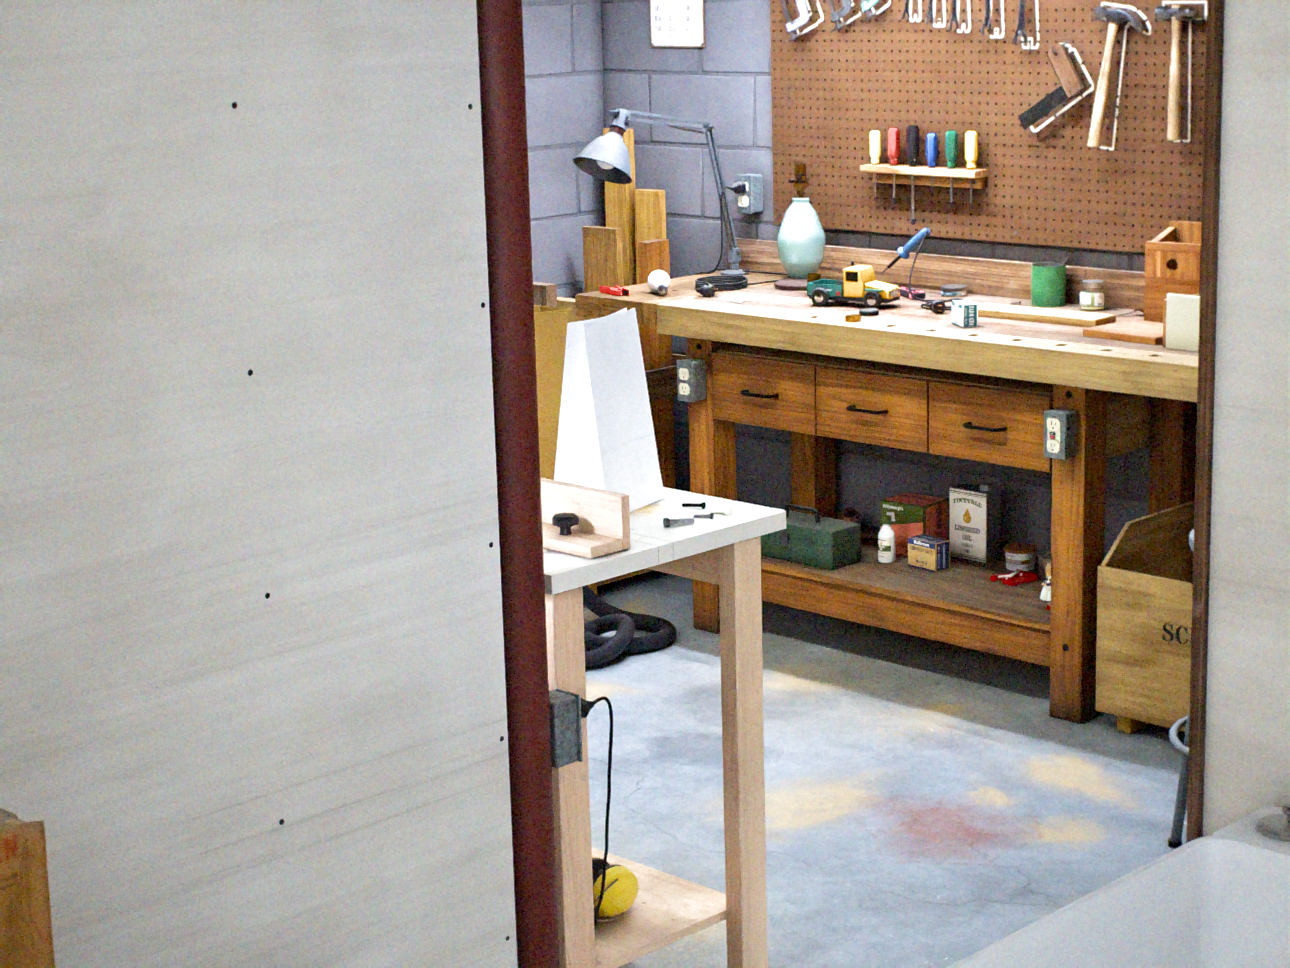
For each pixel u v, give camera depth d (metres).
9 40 2.622
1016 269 5.833
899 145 5.985
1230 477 2.395
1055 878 4.441
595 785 5.015
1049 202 5.720
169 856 2.932
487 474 3.227
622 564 3.507
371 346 3.051
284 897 3.073
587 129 6.773
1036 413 5.251
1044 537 5.945
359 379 3.044
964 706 5.469
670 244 6.709
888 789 4.940
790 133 6.276
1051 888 4.395
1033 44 5.672
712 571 3.822
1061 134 5.661
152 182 2.780
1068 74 5.568
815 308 5.771
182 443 2.861
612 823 4.791
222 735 2.965
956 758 5.118
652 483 3.844
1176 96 5.370
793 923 4.270
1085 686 5.311
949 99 5.881
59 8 2.661
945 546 5.824
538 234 6.692
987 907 4.316
